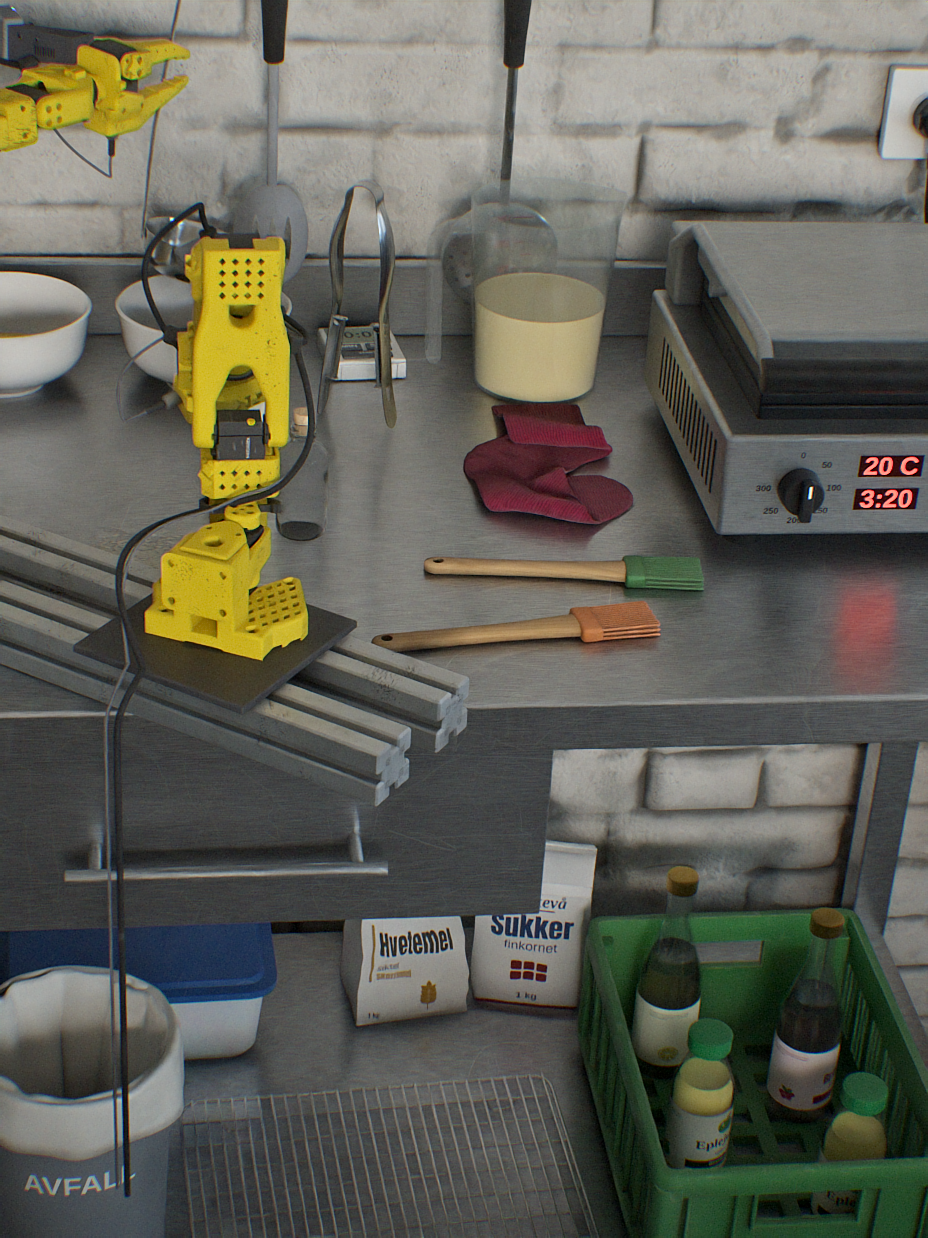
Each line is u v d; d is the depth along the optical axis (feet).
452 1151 7.105
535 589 5.648
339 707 4.880
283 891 5.403
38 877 5.295
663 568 5.711
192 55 6.573
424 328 6.962
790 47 6.802
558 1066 7.474
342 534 5.840
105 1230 6.267
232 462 5.061
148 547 5.723
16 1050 6.376
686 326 6.273
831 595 5.706
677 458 6.335
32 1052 6.448
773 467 5.734
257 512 5.059
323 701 4.897
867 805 7.929
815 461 5.741
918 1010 8.711
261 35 6.566
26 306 6.639
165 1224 6.772
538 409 6.532
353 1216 6.843
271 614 5.050
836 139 6.973
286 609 5.092
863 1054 7.313
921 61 6.859
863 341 5.681
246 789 5.246
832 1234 6.584
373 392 6.600
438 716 4.939
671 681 5.307
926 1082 6.761
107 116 5.860
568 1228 6.849
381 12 6.572
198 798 5.242
